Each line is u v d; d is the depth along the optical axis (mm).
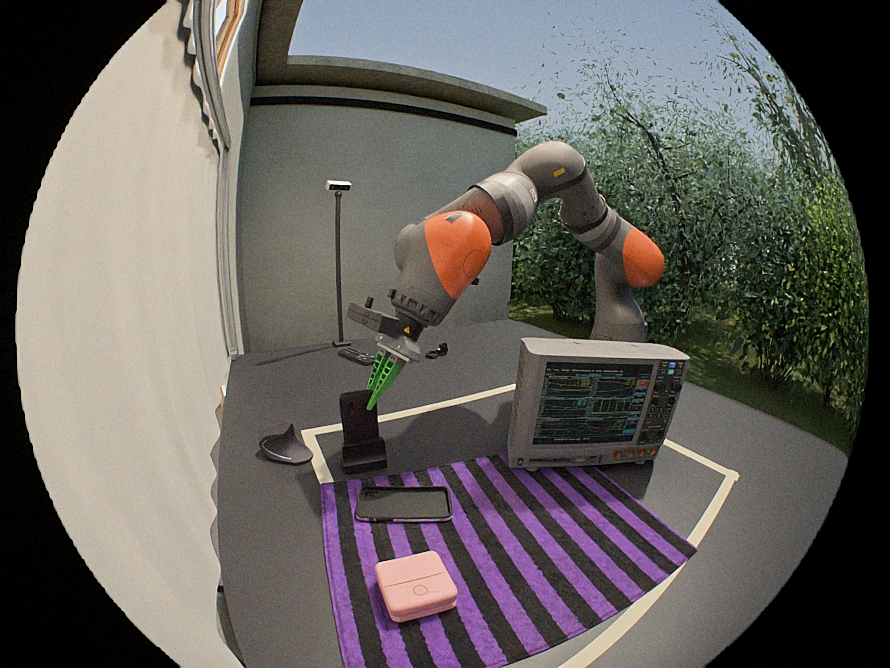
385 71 2605
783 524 257
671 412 521
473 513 476
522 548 401
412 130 3207
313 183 2902
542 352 509
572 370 507
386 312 3617
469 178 3677
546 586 331
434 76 2838
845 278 900
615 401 519
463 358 1162
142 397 251
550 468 582
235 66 1141
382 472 575
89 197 132
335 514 456
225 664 119
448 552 399
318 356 1136
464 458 626
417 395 885
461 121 3408
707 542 330
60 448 70
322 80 2649
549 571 355
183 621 119
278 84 2536
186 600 175
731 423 656
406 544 411
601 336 985
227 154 889
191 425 437
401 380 974
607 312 967
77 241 126
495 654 236
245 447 597
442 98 3362
